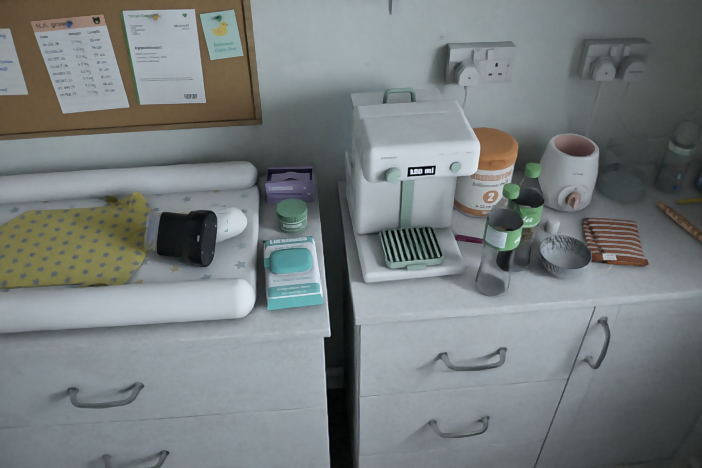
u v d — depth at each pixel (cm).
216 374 119.2
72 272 118.5
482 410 144.6
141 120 137.4
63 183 135.8
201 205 135.2
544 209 143.1
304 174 141.1
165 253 119.9
